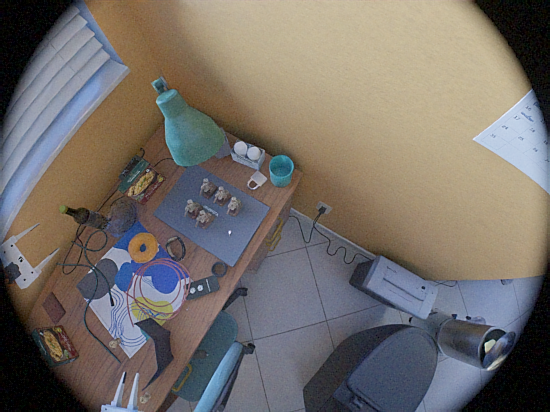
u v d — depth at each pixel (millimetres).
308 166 916
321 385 1127
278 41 488
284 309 1444
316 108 611
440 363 1324
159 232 833
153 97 907
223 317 1007
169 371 702
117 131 837
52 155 633
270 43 504
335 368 1142
